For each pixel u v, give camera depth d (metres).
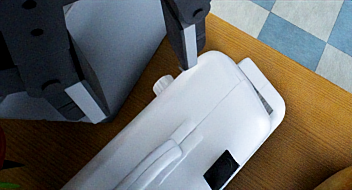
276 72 0.505
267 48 0.519
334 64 1.290
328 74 1.274
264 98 0.412
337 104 0.487
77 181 0.245
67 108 0.112
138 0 0.409
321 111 0.483
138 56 0.467
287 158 0.458
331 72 1.277
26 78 0.084
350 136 0.470
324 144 0.466
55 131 0.470
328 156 0.460
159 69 0.505
